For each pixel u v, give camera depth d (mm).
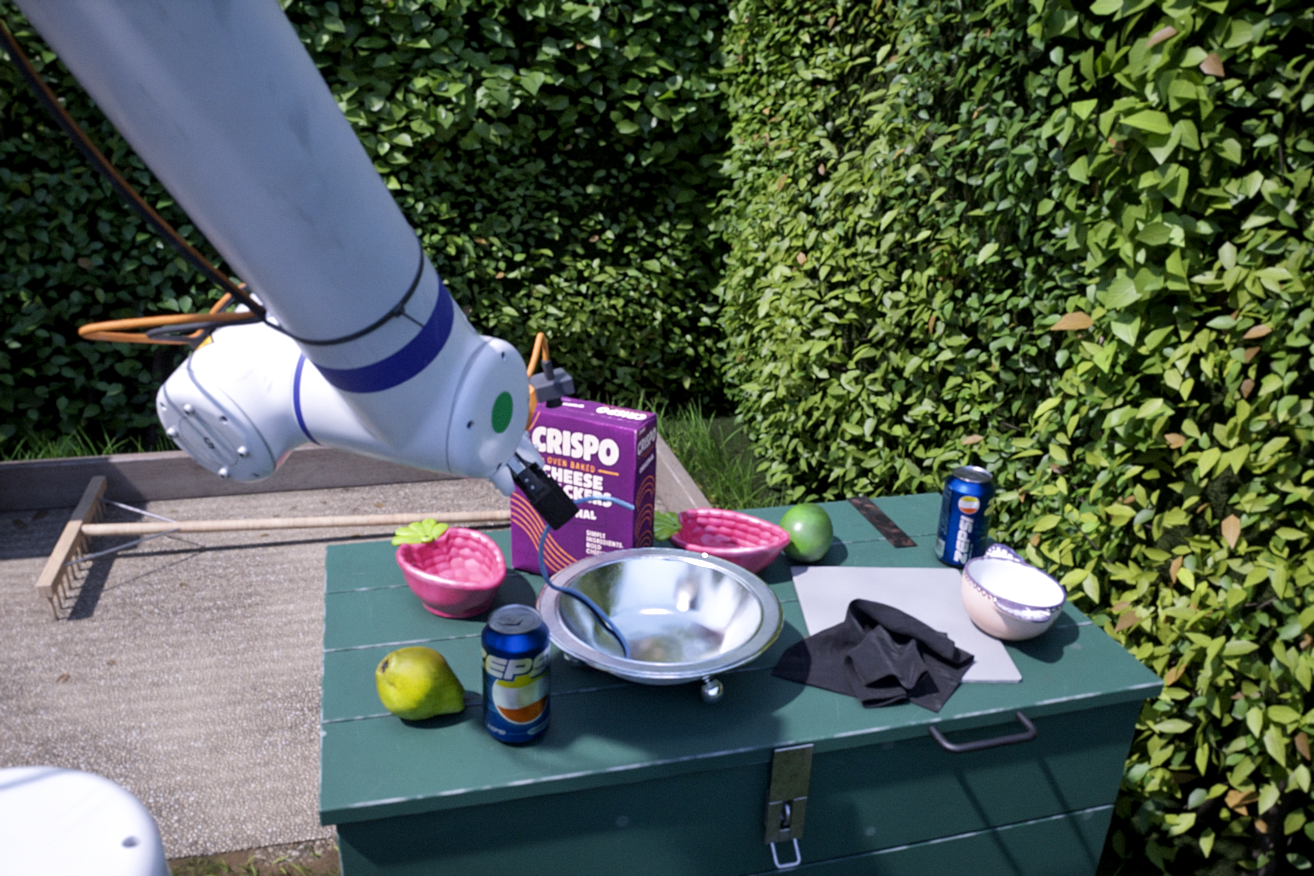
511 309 2992
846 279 2329
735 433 3265
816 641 1120
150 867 435
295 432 750
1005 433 2045
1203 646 1377
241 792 1683
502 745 969
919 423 2072
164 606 2194
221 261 2800
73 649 2030
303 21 2654
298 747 1794
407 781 917
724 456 3039
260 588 2281
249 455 738
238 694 1925
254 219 523
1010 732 1080
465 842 946
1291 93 1271
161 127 470
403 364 642
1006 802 1120
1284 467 1364
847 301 2306
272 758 1764
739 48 2805
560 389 949
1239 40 1292
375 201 573
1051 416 1801
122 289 2881
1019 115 1658
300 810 1652
